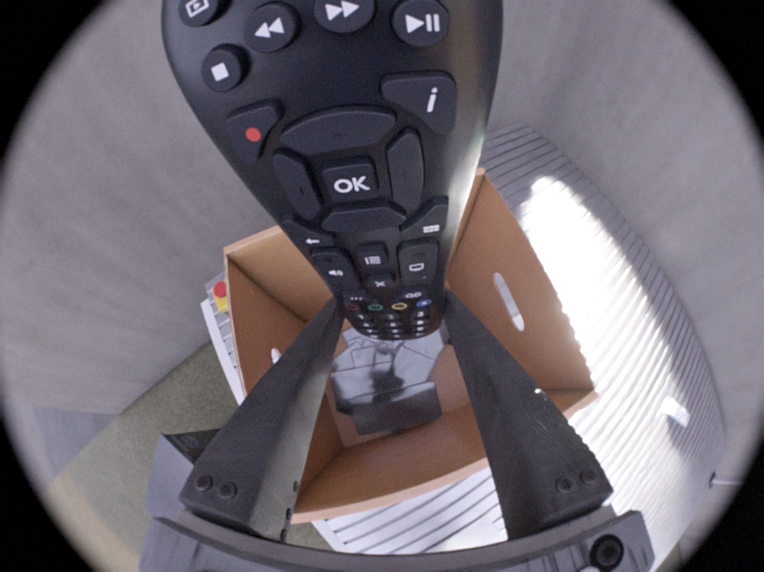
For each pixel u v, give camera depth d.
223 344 0.583
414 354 0.490
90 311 0.567
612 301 0.586
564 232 0.672
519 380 0.070
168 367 1.190
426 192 0.058
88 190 0.349
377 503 0.188
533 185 0.730
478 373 0.083
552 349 0.285
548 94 0.696
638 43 0.261
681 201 0.454
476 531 0.403
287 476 0.055
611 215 0.693
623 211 0.712
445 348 0.563
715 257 0.387
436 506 0.441
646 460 0.405
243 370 0.242
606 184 0.723
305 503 0.204
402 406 0.457
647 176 0.541
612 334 0.553
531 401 0.061
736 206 0.241
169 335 1.018
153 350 0.997
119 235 0.520
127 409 1.121
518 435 0.052
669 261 0.597
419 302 0.110
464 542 0.394
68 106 0.159
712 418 0.381
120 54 0.184
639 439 0.443
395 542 0.409
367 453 0.365
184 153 0.517
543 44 0.548
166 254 0.715
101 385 0.818
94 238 0.447
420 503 0.446
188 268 0.837
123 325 0.748
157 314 0.869
